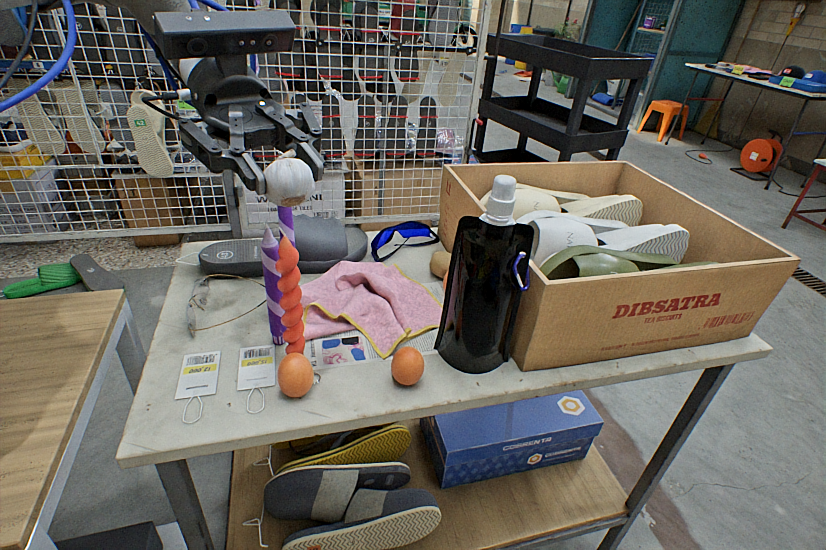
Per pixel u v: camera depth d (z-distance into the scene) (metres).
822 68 3.723
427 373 0.601
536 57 2.376
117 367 1.542
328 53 1.859
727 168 3.926
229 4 1.781
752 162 3.737
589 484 1.029
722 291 0.629
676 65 4.472
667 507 1.268
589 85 2.174
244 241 0.793
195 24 0.398
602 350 0.630
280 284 0.524
